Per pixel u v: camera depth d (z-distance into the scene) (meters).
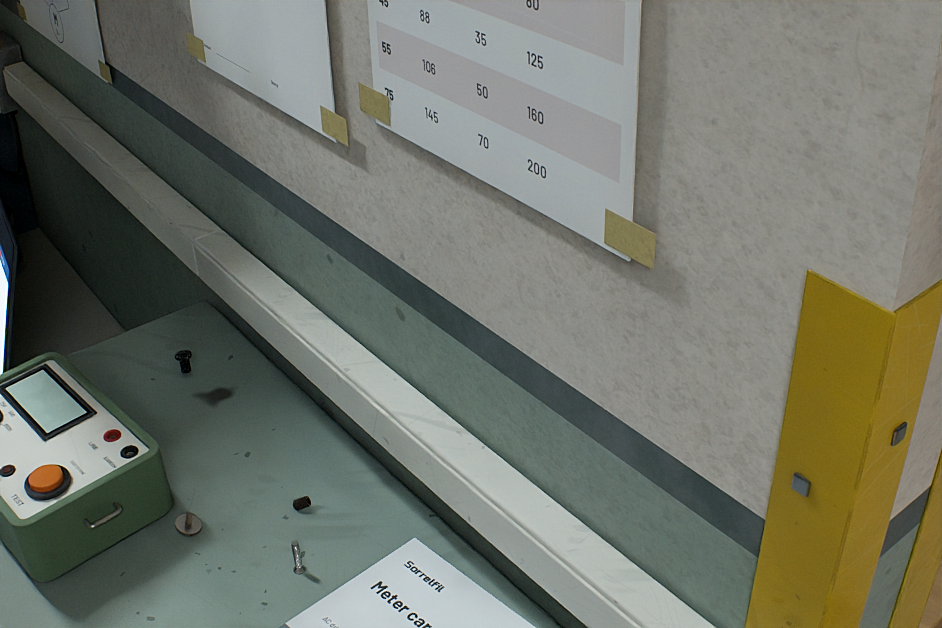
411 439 0.691
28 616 0.686
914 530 0.520
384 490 0.791
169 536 0.752
